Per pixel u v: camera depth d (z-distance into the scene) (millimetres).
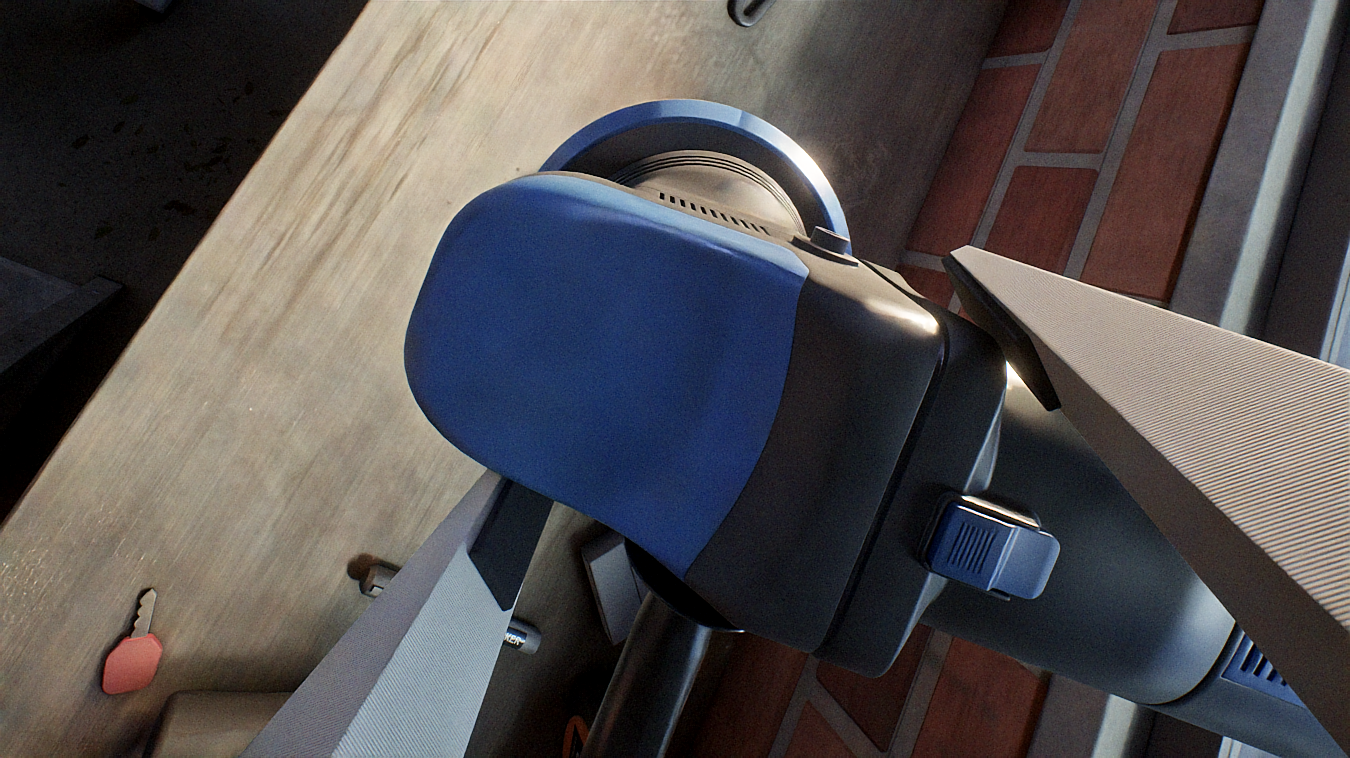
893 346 91
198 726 336
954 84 648
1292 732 99
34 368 919
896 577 92
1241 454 52
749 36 534
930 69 632
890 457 92
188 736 331
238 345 375
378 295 408
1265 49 460
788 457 96
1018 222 554
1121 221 488
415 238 418
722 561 97
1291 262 427
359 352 404
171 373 361
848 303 94
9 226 979
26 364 745
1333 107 454
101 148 1027
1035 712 378
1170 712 103
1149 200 480
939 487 92
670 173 157
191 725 335
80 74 1014
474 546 100
